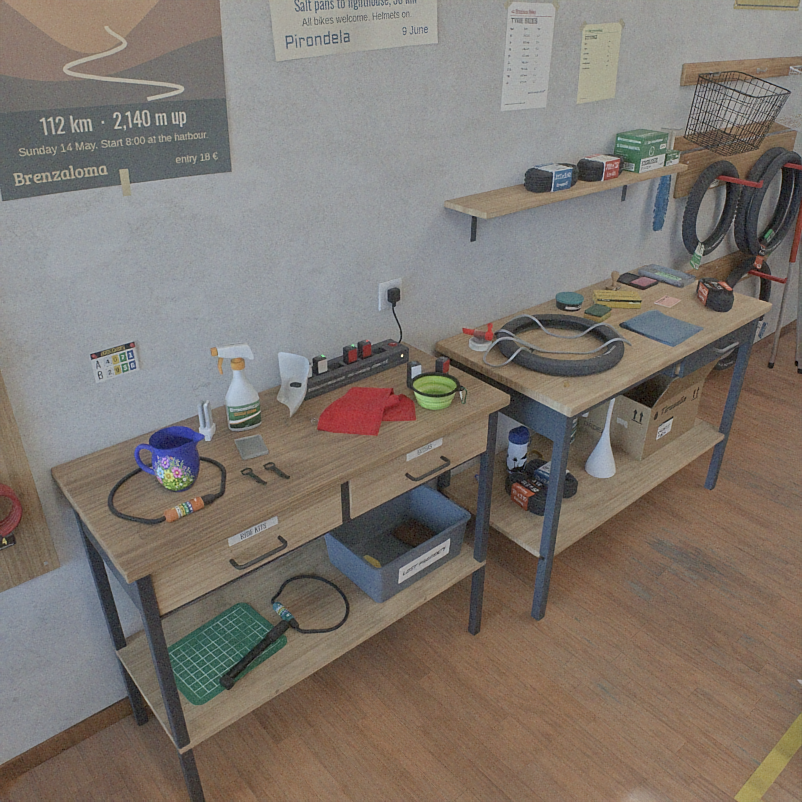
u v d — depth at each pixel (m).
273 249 1.826
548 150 2.360
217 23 1.513
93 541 1.639
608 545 2.760
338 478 1.624
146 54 1.445
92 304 1.576
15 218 1.406
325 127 1.786
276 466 1.647
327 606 2.052
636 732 2.054
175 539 1.427
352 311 2.077
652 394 3.064
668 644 2.336
